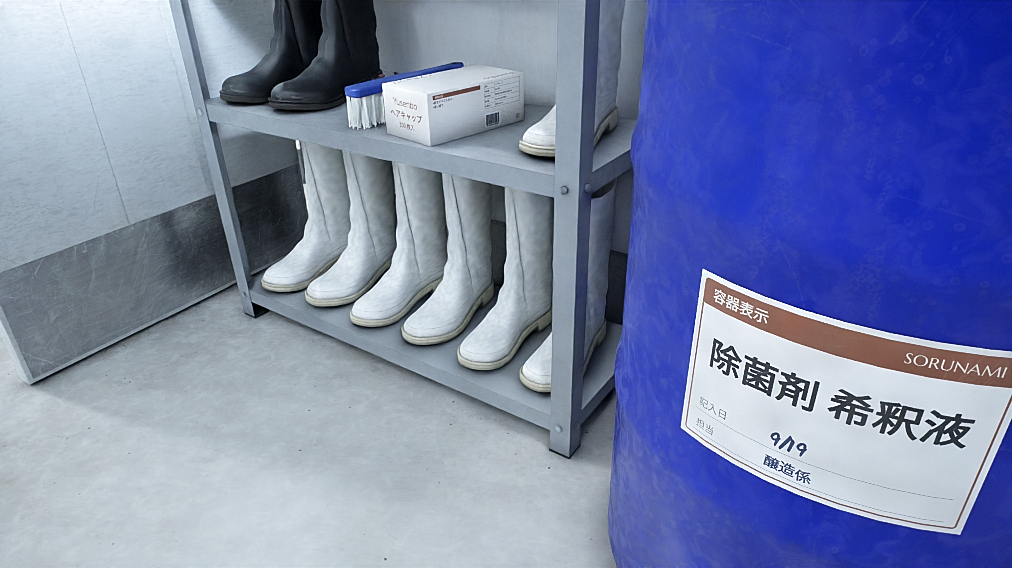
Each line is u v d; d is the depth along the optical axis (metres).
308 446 1.257
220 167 1.526
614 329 1.442
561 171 0.967
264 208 1.839
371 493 1.151
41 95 1.315
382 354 1.420
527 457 1.220
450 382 1.324
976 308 0.487
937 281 0.484
